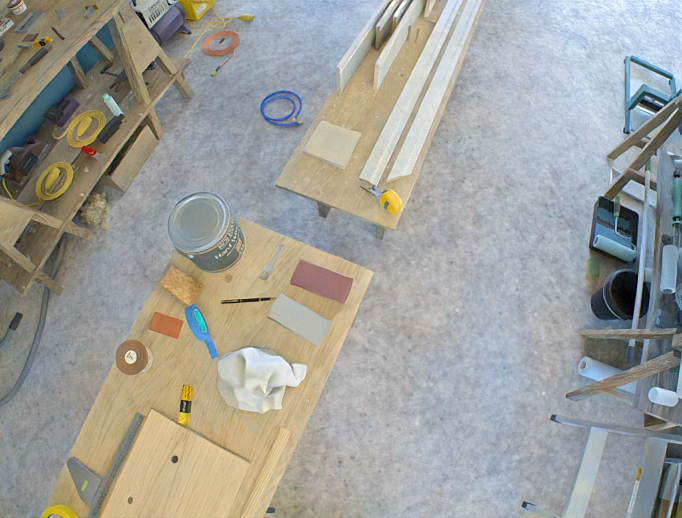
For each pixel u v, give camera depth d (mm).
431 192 1958
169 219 856
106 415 837
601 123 2143
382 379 1627
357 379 1630
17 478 1436
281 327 918
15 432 1518
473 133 2099
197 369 882
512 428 1528
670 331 1051
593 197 1942
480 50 2371
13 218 1365
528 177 1989
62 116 1854
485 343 1672
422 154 1427
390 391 1607
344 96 1540
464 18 1722
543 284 1766
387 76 1583
